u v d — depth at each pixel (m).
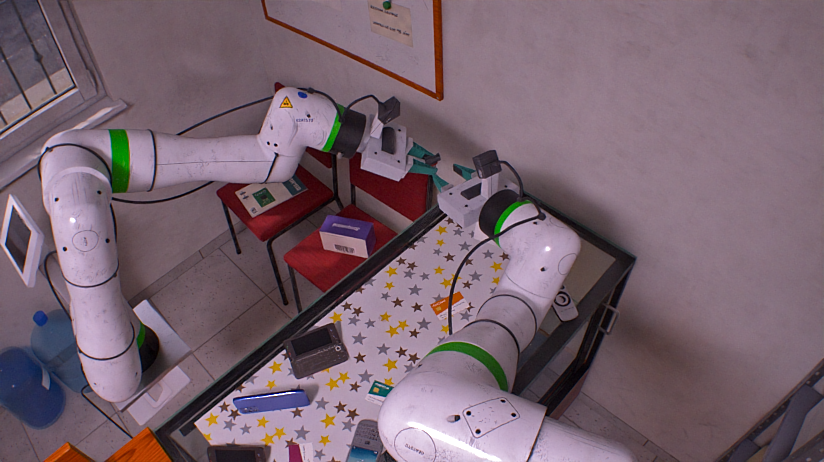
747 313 1.289
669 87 1.111
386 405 0.595
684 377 1.615
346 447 1.147
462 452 0.544
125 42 1.893
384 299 1.401
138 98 2.062
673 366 1.627
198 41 2.134
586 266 1.671
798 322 1.174
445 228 1.549
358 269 1.484
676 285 1.431
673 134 1.174
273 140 1.095
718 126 1.074
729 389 1.487
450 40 1.518
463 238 1.521
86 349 0.937
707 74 1.024
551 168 1.535
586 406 2.151
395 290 1.417
